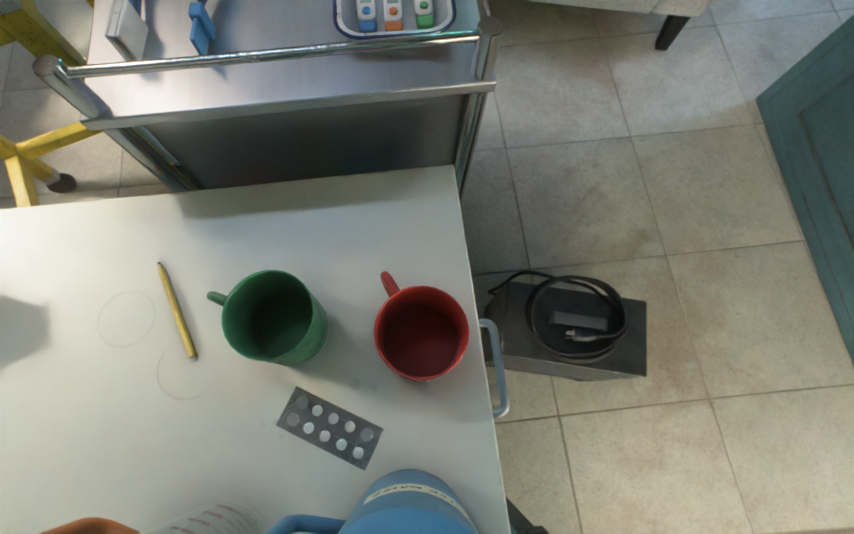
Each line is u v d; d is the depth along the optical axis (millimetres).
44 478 428
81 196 1343
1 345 467
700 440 1113
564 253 1270
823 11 1524
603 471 1094
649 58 1477
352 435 435
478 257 1269
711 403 1142
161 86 422
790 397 1143
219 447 434
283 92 418
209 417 443
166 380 454
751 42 1491
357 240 499
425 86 418
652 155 1364
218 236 503
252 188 521
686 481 1085
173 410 445
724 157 1359
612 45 1495
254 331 463
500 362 528
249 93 418
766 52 1477
